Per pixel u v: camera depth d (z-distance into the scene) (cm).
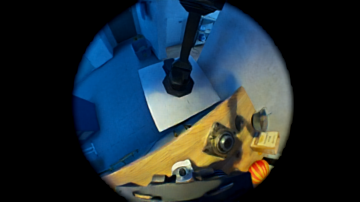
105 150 72.4
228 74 39.6
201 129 22.4
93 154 60.3
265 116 15.6
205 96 48.1
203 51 45.1
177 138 21.7
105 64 113.1
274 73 15.3
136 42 115.8
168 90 43.9
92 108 78.8
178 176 15.2
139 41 118.2
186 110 43.4
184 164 15.1
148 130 99.4
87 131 52.2
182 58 27.9
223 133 20.2
